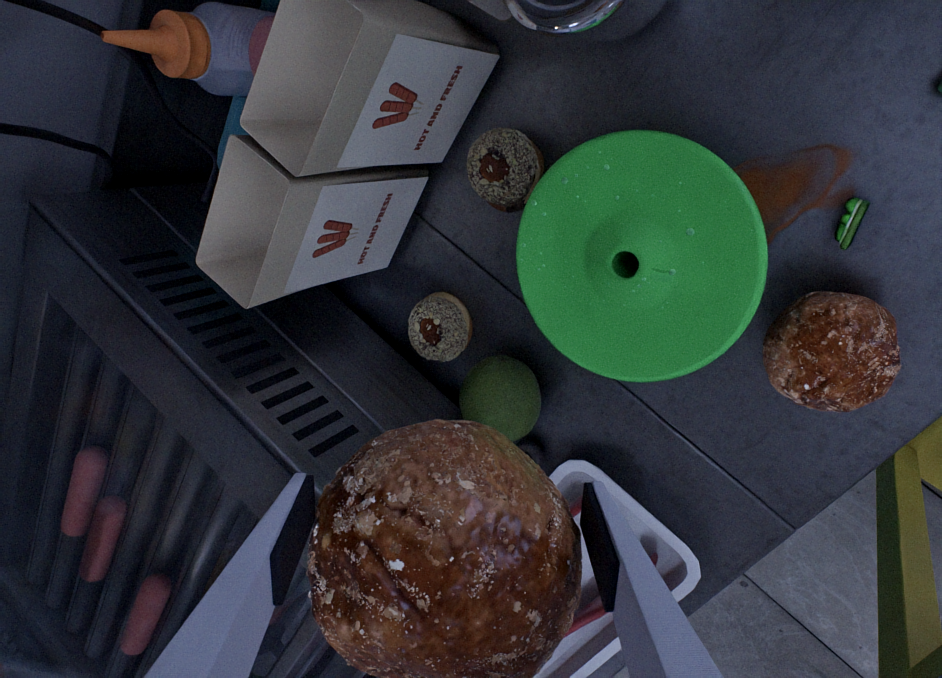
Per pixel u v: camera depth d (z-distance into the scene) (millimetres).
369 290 578
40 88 484
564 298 413
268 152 398
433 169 511
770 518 452
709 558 483
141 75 505
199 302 487
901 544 728
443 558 138
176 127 544
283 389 462
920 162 356
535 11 342
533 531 145
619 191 378
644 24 384
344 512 150
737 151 400
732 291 359
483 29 460
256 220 465
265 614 130
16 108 480
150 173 576
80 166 553
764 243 344
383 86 378
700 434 461
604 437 500
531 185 457
